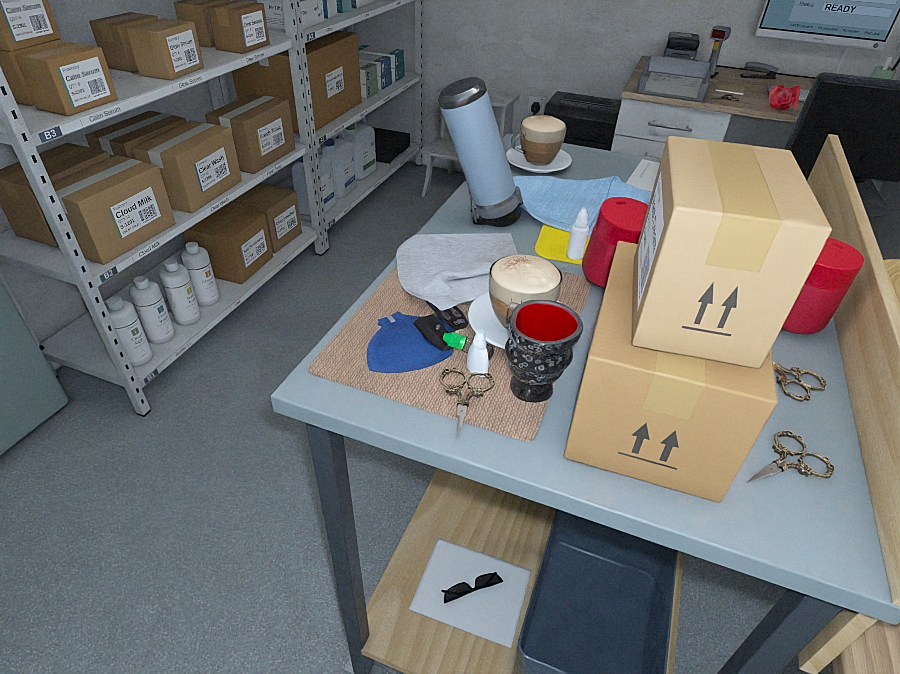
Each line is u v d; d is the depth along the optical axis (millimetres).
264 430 1833
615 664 1170
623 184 1127
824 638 634
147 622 1366
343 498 858
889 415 628
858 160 1991
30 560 1475
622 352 555
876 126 1919
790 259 469
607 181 1153
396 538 1556
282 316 2289
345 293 2423
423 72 3154
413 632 1208
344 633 1361
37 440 1773
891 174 2000
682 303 519
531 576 1312
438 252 972
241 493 1650
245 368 2051
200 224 2171
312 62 2284
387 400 710
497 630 1217
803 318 808
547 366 655
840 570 555
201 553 1505
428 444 658
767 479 636
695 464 586
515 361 666
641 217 843
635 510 599
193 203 1836
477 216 1063
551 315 692
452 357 769
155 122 1928
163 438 1795
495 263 780
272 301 2363
